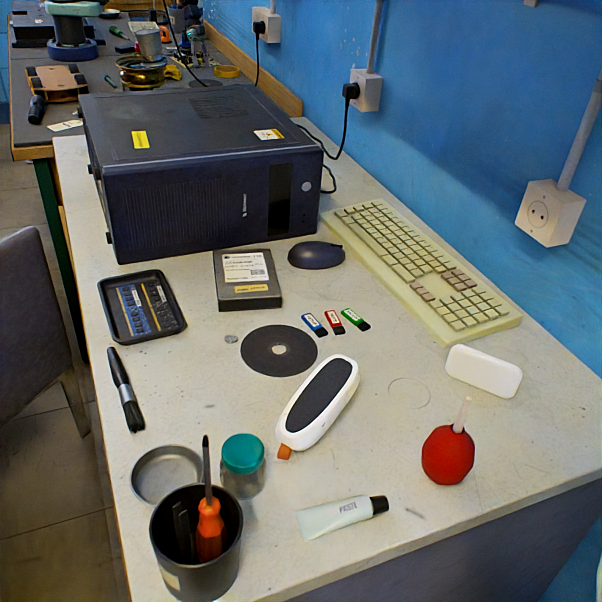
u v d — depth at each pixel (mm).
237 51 2043
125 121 1051
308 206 1051
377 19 1177
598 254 800
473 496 651
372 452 692
